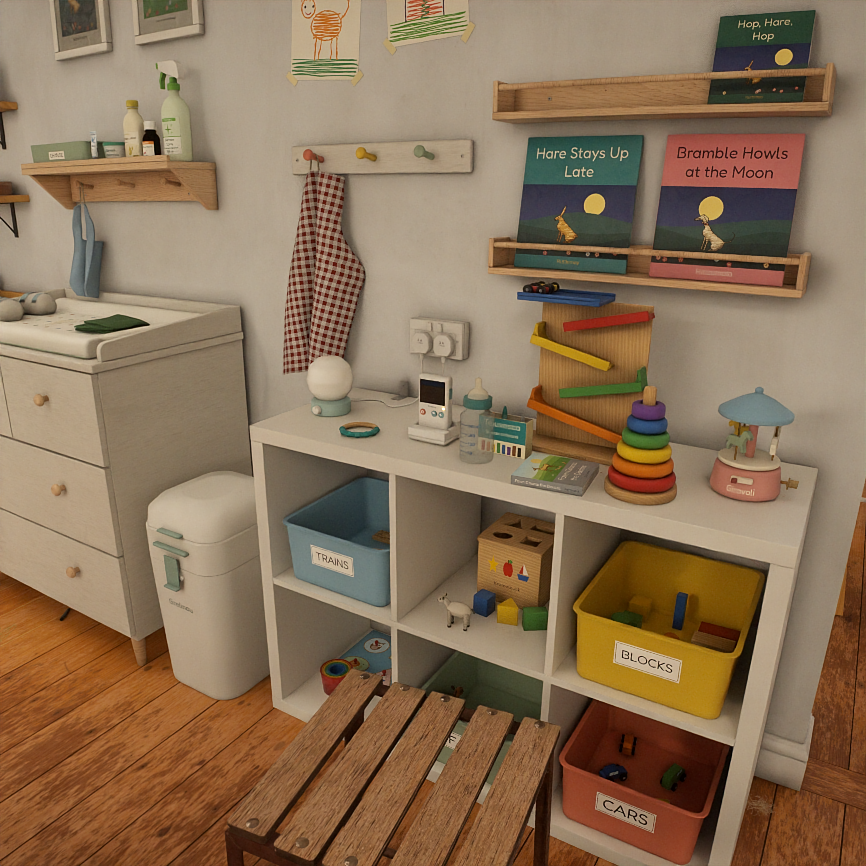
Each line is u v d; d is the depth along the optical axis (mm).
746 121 1294
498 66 1506
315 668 1934
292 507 1735
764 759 1600
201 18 1867
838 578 1428
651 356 1508
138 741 1727
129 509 1857
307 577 1686
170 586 1783
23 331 1861
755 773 1621
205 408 2023
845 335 1306
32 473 1973
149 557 1940
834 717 1812
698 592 1523
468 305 1701
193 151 2023
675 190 1359
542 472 1301
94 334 1929
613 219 1434
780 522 1146
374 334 1867
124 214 2249
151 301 2237
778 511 1186
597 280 1427
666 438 1204
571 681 1356
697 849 1399
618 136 1412
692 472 1353
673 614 1562
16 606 2286
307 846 877
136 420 1829
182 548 1743
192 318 1922
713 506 1205
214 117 1949
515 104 1497
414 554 1558
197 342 1947
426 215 1694
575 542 1346
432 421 1504
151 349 1826
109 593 1927
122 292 2356
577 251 1438
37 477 1964
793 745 1563
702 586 1516
